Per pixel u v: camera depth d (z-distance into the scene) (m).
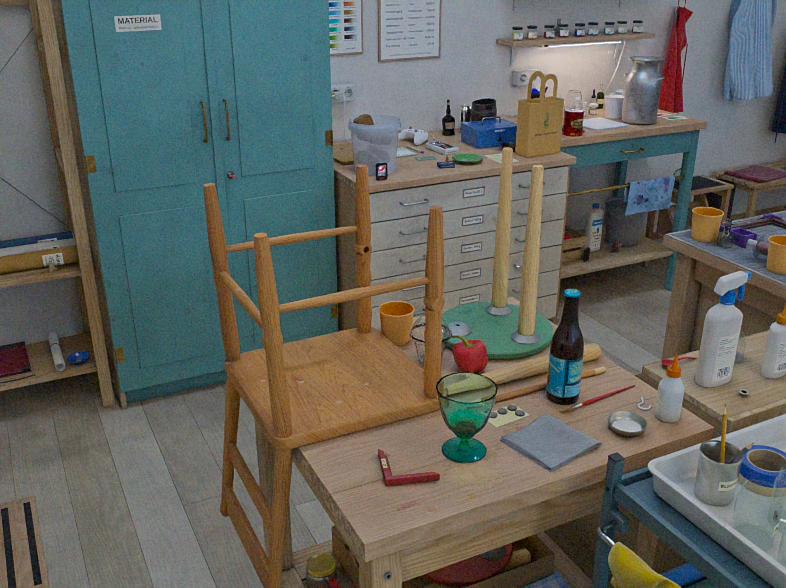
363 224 1.927
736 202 5.159
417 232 3.269
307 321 3.483
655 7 4.323
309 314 3.475
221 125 3.017
